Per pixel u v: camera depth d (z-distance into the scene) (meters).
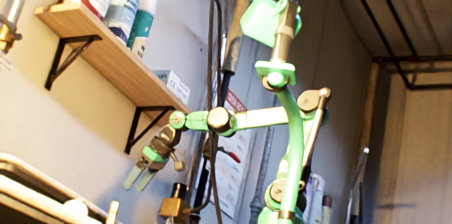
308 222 3.361
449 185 3.958
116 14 2.180
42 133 2.056
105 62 2.203
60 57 2.119
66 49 2.151
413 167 4.096
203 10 2.805
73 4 1.978
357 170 3.641
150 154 1.756
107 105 2.306
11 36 1.856
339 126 3.945
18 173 1.794
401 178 4.097
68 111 2.152
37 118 2.041
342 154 3.973
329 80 3.844
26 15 2.013
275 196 1.554
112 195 2.313
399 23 3.858
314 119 1.588
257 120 1.716
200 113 1.749
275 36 1.362
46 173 2.065
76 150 2.176
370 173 4.192
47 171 2.068
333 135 3.870
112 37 2.080
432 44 4.184
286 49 1.343
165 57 2.583
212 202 2.822
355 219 4.105
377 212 4.068
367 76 4.350
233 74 2.793
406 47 4.254
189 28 2.719
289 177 1.434
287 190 1.423
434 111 4.193
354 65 4.168
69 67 2.160
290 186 1.425
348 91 4.074
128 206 2.380
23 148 1.991
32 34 2.032
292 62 3.464
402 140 4.198
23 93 1.997
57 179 2.102
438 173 4.016
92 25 2.028
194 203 2.579
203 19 2.804
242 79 3.049
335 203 3.873
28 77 2.015
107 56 2.168
